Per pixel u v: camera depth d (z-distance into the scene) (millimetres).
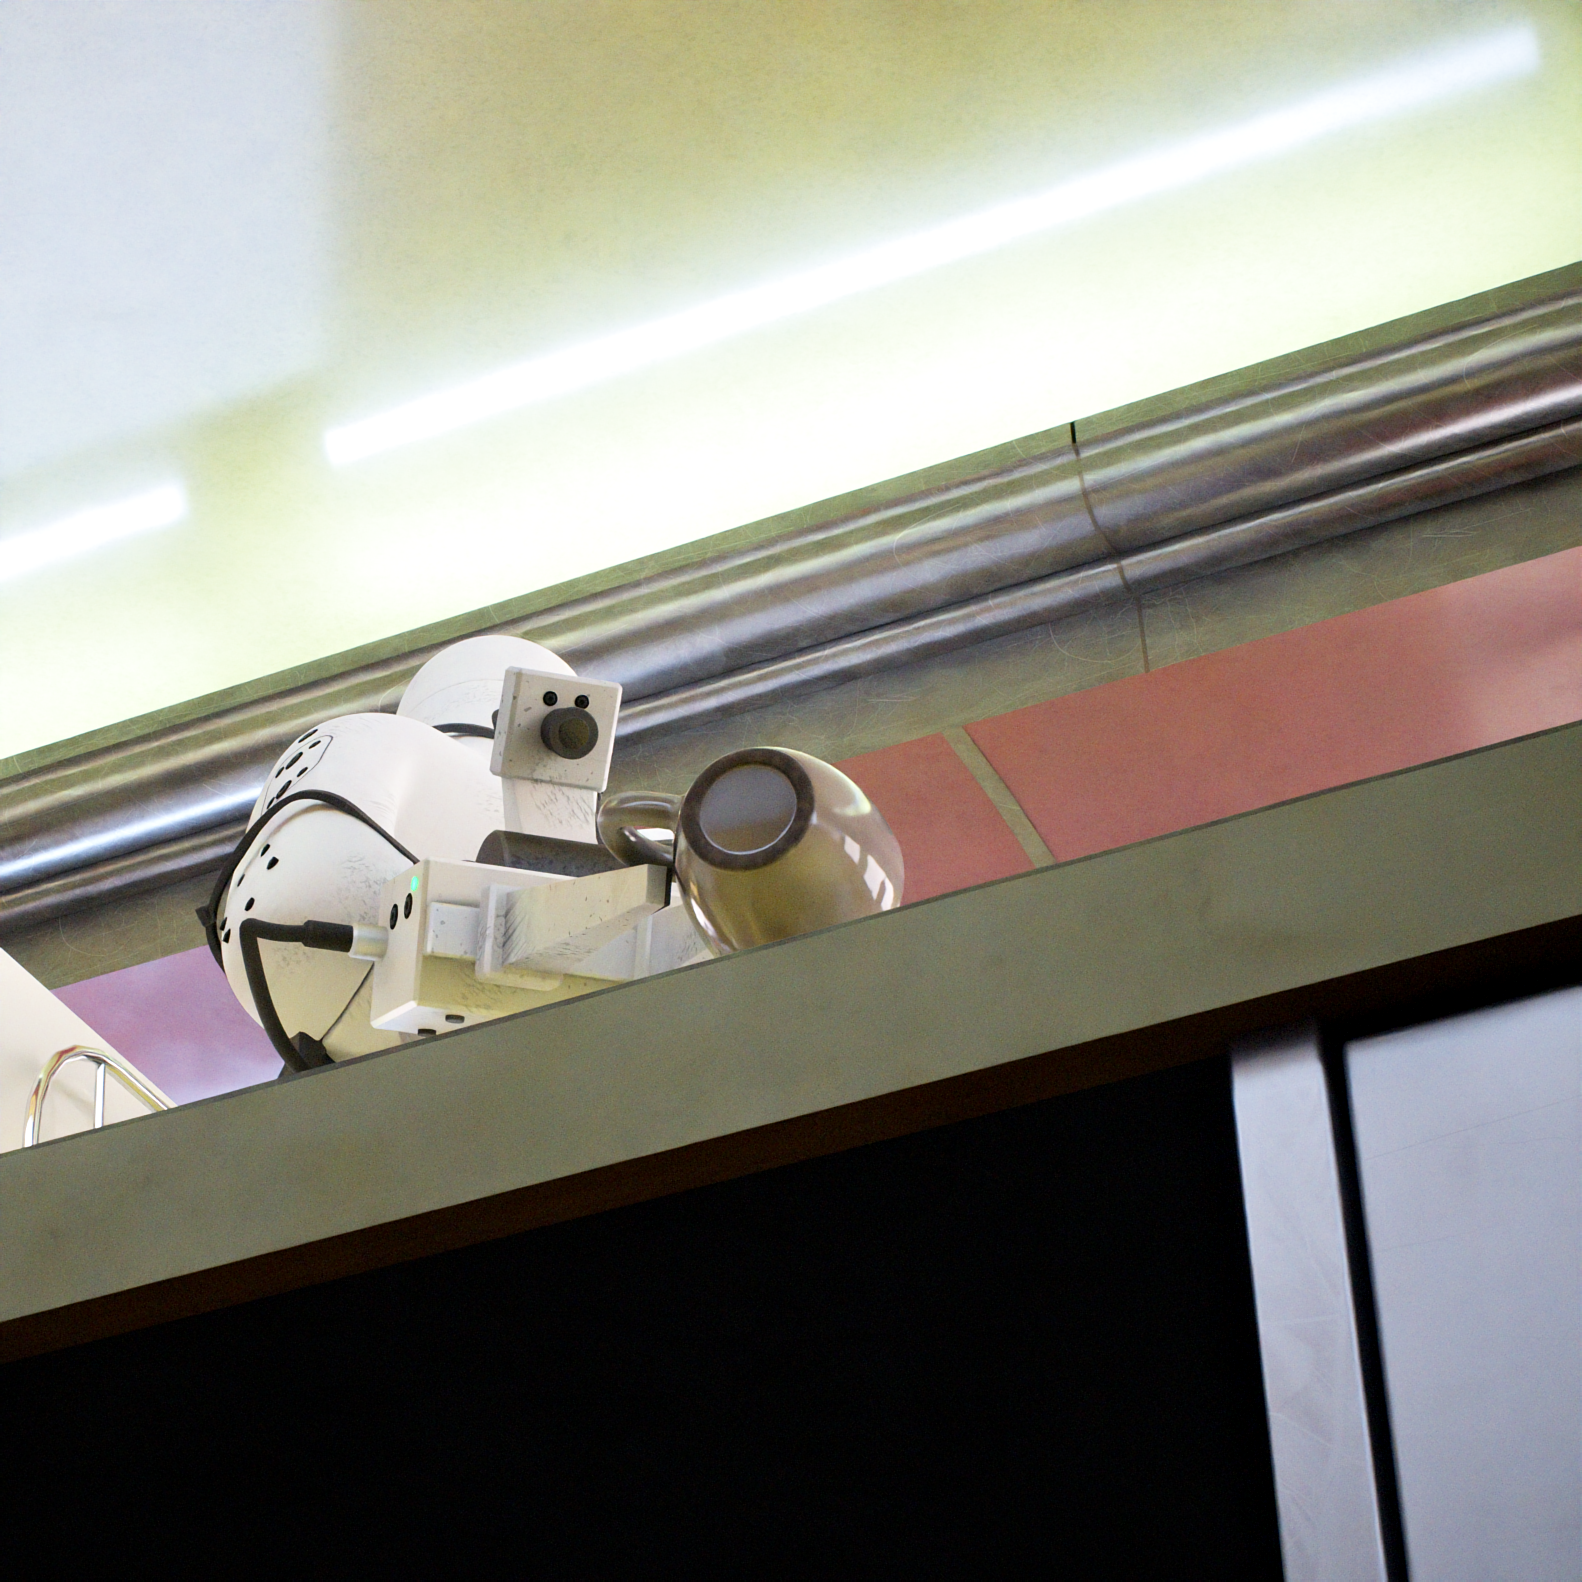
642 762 3962
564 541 4113
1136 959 921
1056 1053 921
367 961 1498
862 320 3856
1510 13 3548
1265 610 3726
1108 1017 917
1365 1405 865
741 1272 1015
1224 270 3802
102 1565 1148
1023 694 3804
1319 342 3667
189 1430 1082
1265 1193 896
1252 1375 1062
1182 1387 1067
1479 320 3601
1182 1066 938
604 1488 1112
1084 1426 1084
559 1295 1024
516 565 4143
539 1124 973
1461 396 3602
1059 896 937
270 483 4043
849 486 4045
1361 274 3806
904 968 947
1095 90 3621
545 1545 1140
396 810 1558
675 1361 1053
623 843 1339
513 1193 970
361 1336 1040
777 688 3892
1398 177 3706
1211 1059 936
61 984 4171
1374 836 907
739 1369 1056
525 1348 1046
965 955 941
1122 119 3649
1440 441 3633
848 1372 1058
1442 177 3706
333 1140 998
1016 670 3817
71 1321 1019
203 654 4258
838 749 3870
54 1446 1088
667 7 3542
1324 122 3652
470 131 3660
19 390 3935
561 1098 973
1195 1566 1155
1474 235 3765
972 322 3858
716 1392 1067
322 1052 1514
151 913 4154
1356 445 3643
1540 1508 838
